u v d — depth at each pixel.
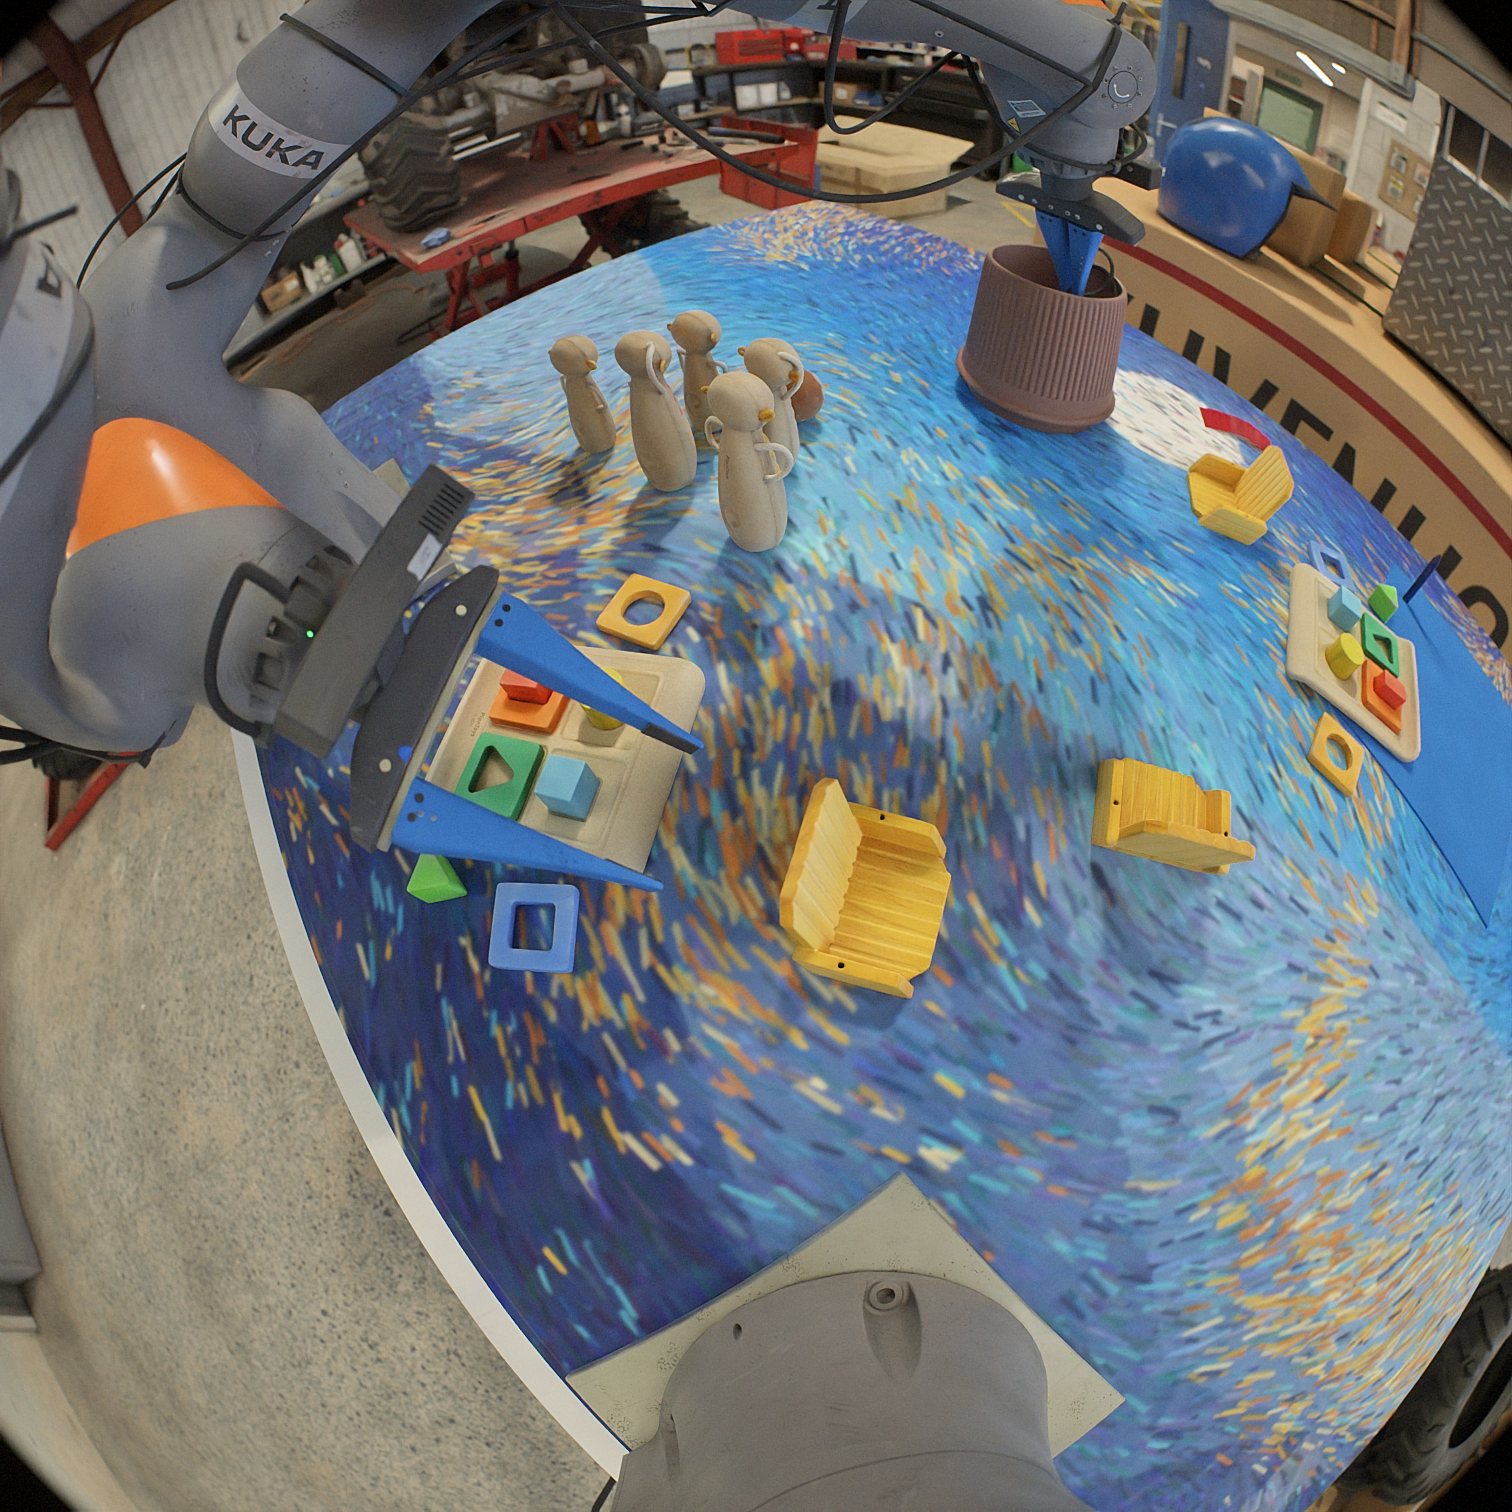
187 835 1.456
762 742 0.485
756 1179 0.348
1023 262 0.575
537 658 0.327
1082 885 0.414
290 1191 1.006
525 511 0.630
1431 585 0.514
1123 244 0.714
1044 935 0.402
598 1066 0.387
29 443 0.078
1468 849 0.360
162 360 0.276
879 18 0.218
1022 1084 0.359
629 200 1.920
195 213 0.238
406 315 2.933
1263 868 0.399
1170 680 0.481
